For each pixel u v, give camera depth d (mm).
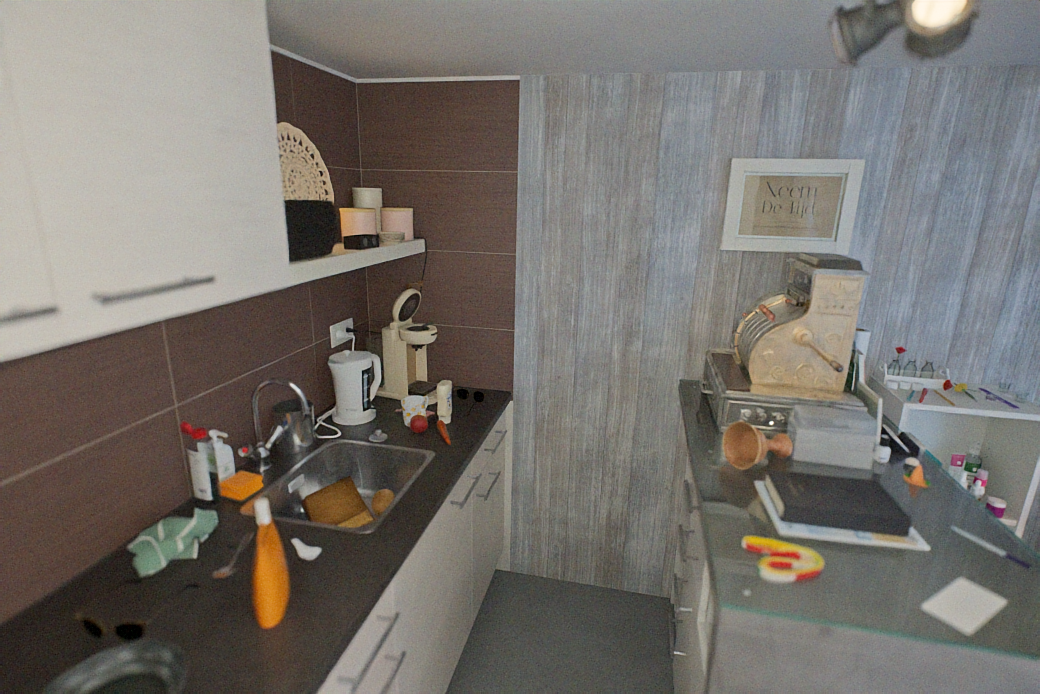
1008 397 1735
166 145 862
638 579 2348
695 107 1829
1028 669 847
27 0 657
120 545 1234
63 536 1107
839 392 1588
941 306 1825
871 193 1783
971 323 1819
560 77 1895
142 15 804
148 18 814
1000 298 1782
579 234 2021
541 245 2062
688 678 1503
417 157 2077
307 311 1867
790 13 1216
